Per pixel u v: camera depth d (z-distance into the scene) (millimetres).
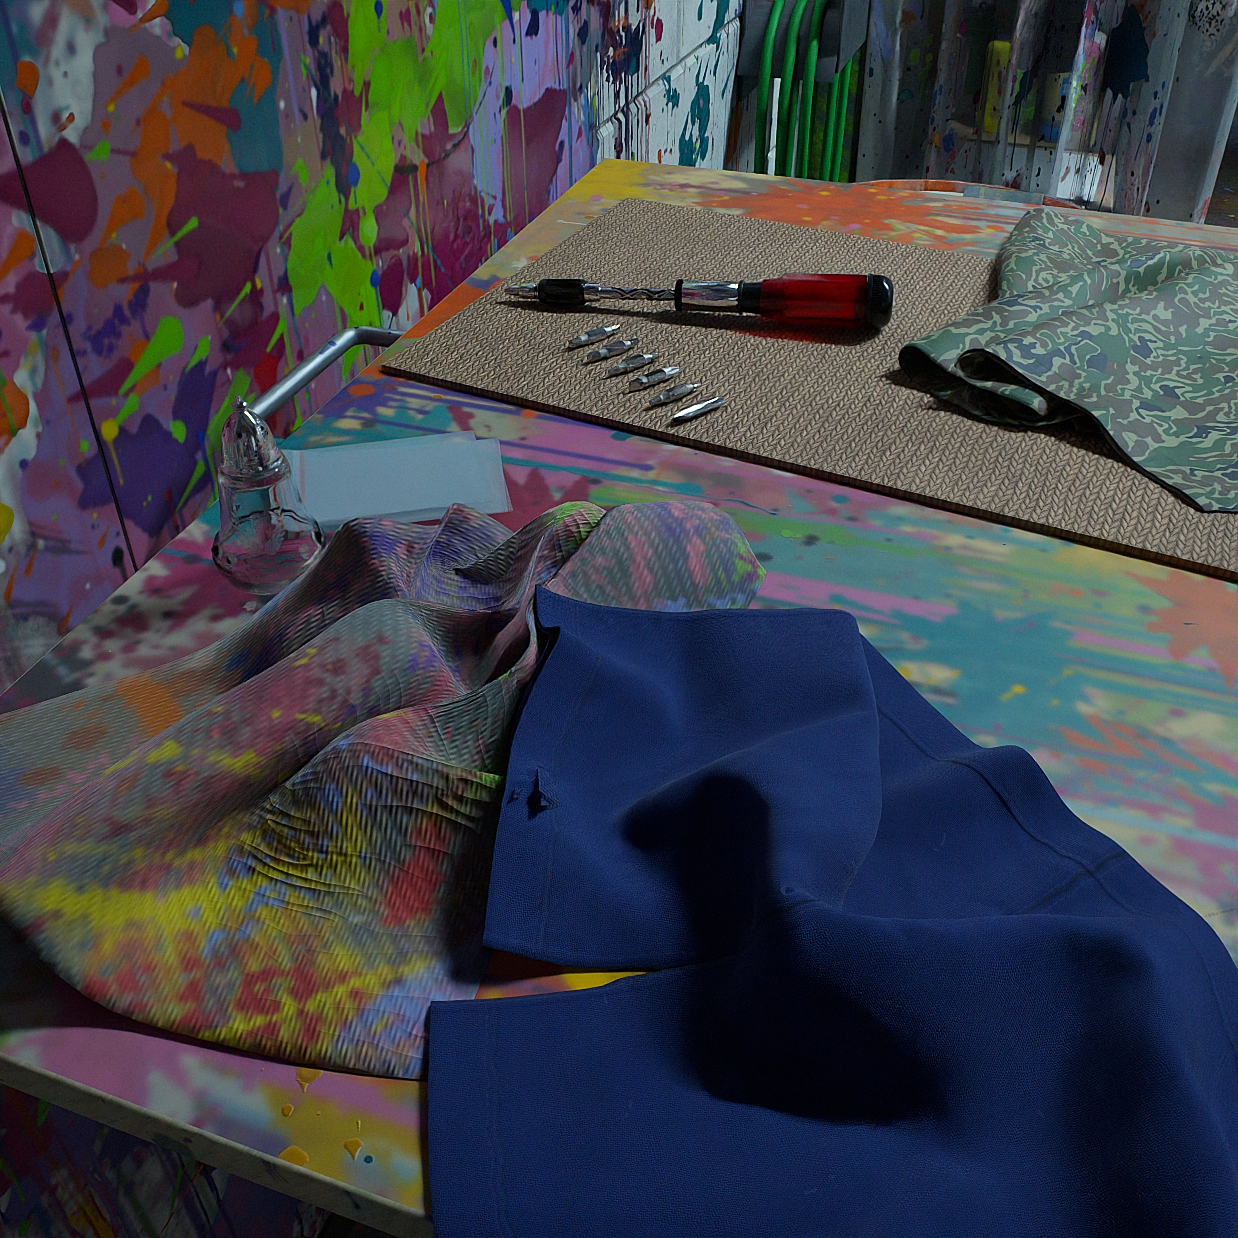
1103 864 401
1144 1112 312
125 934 378
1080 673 487
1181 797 433
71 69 548
